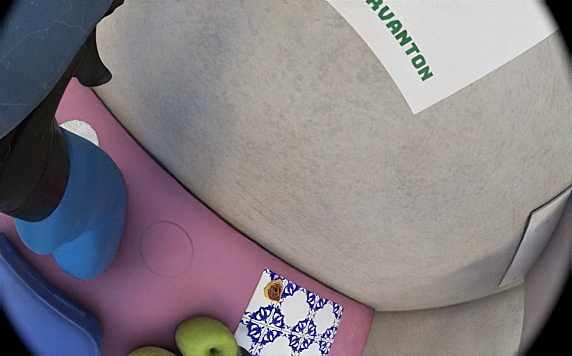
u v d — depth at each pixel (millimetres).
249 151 168
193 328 160
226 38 104
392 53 78
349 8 71
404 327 375
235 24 96
